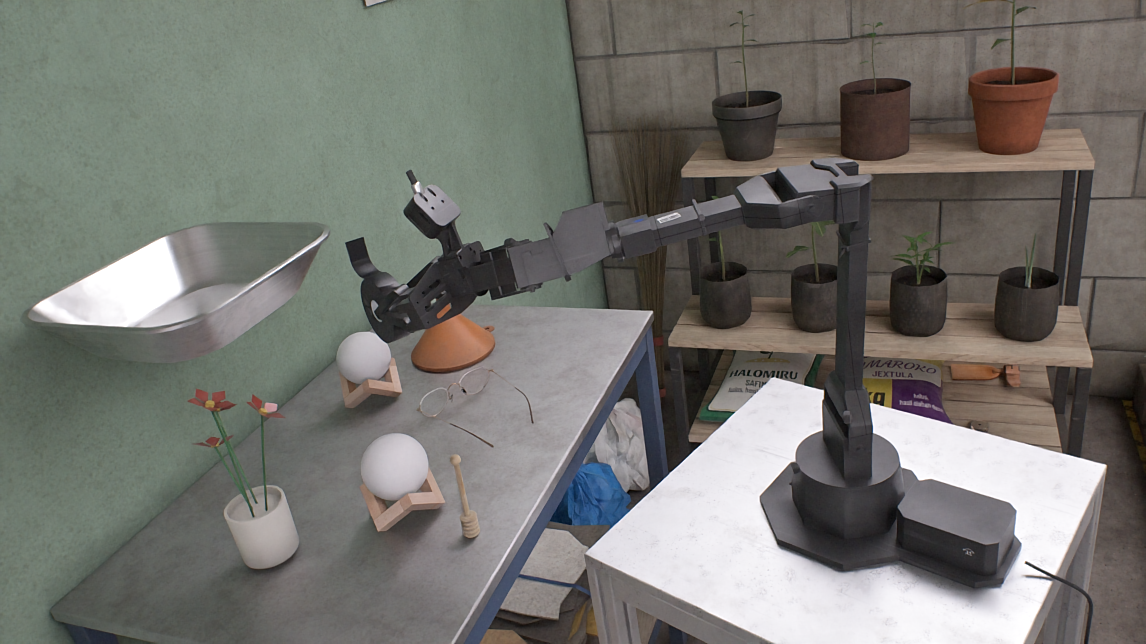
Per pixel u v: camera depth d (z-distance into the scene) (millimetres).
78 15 1028
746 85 2137
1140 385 2235
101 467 1077
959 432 1224
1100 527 1946
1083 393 1828
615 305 2759
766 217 895
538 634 1478
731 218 916
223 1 1237
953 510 1007
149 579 1037
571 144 2453
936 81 2155
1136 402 2275
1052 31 2024
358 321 1558
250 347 1310
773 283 2544
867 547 1036
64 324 843
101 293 964
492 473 1136
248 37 1284
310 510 1117
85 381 1053
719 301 2077
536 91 2225
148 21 1120
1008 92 1870
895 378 2177
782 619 967
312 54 1418
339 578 994
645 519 1147
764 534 1092
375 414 1310
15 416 973
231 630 943
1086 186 1878
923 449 1201
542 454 1160
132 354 868
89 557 1066
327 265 1473
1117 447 2180
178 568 1048
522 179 2164
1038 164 1893
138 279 1005
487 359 1418
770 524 1100
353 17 1515
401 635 904
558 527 1697
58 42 1006
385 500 1115
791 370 2267
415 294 945
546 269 928
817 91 2259
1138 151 2079
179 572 1041
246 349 1303
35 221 988
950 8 2072
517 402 1286
